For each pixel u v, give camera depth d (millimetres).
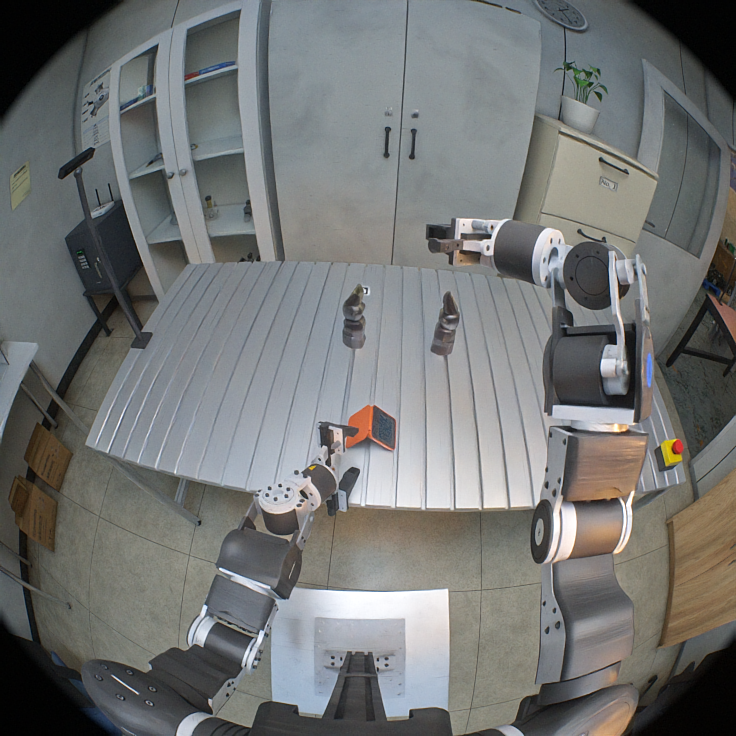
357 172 1061
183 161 1043
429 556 1194
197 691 131
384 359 830
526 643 906
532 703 119
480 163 986
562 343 247
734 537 466
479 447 686
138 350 829
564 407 238
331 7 518
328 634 633
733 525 522
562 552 206
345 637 630
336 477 499
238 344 849
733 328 1148
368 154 1004
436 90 791
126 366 790
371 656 541
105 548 1034
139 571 1013
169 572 1048
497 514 1301
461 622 1005
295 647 607
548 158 852
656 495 685
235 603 290
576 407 229
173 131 920
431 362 828
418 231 1235
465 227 290
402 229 1234
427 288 1016
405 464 659
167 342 850
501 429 715
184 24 444
